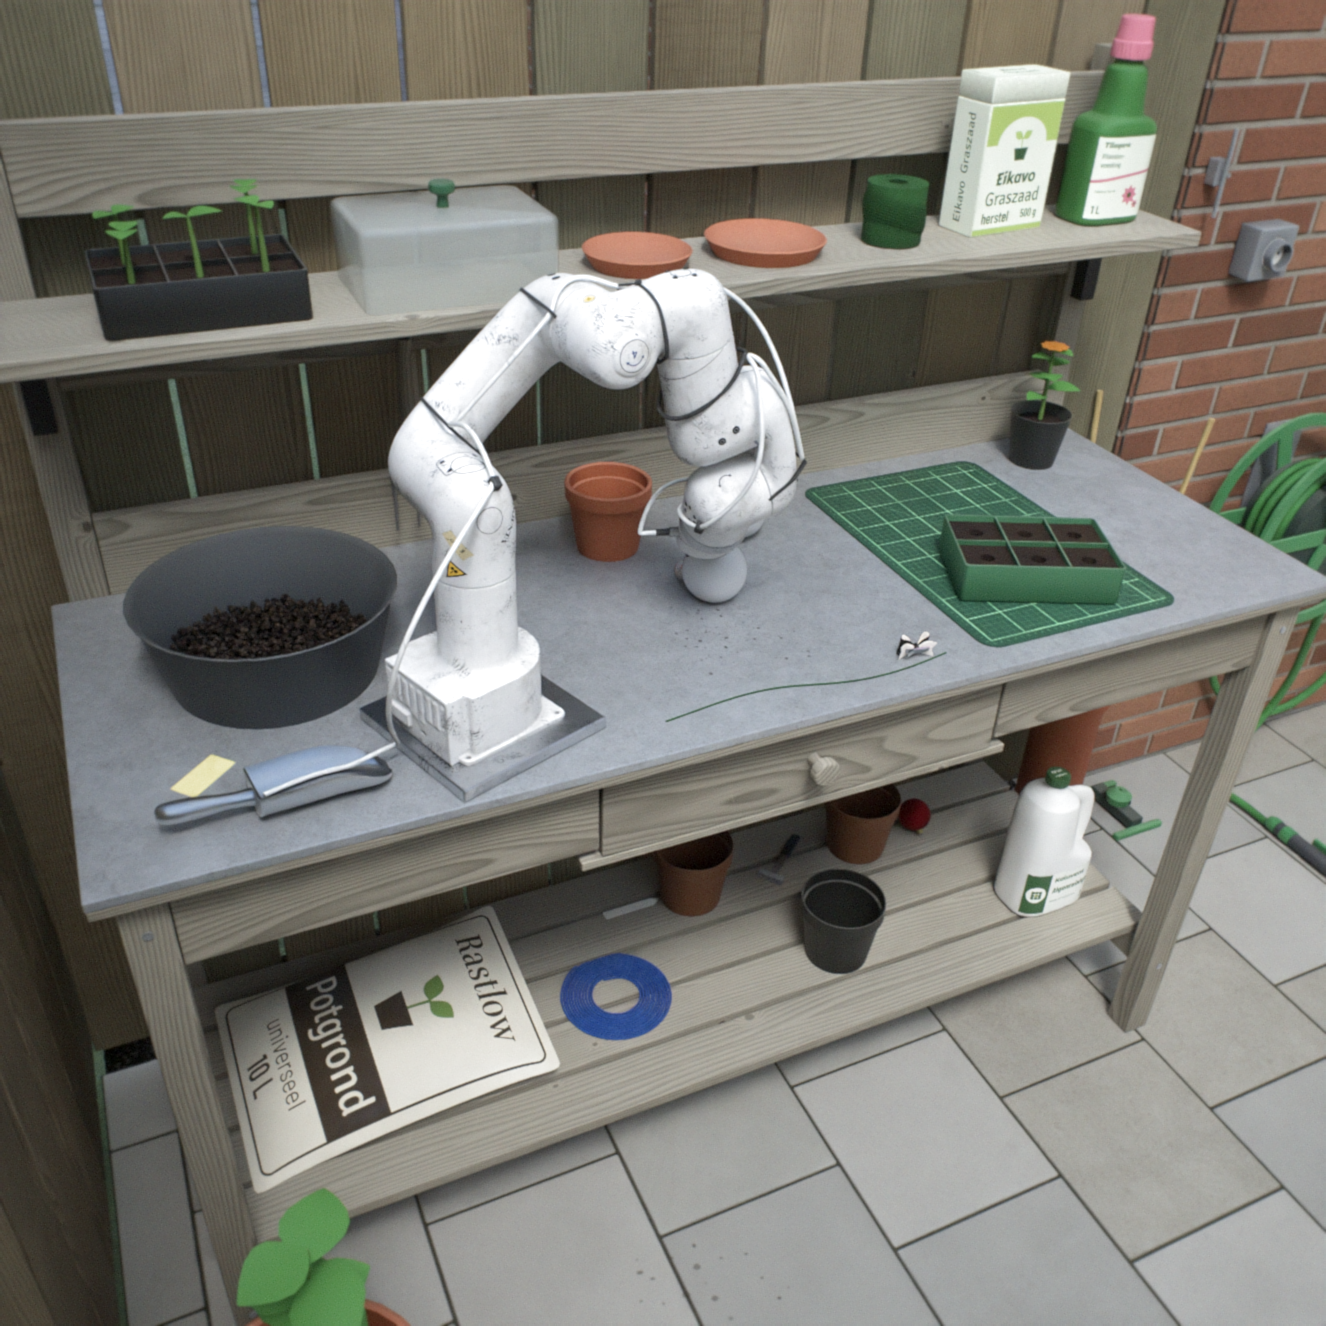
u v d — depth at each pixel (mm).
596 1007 1868
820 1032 1846
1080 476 1878
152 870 1121
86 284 1378
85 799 1197
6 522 1476
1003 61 1708
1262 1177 1897
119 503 1519
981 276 1804
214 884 1132
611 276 1434
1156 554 1681
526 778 1245
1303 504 2269
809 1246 1781
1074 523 1645
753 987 1914
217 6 1293
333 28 1348
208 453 1533
